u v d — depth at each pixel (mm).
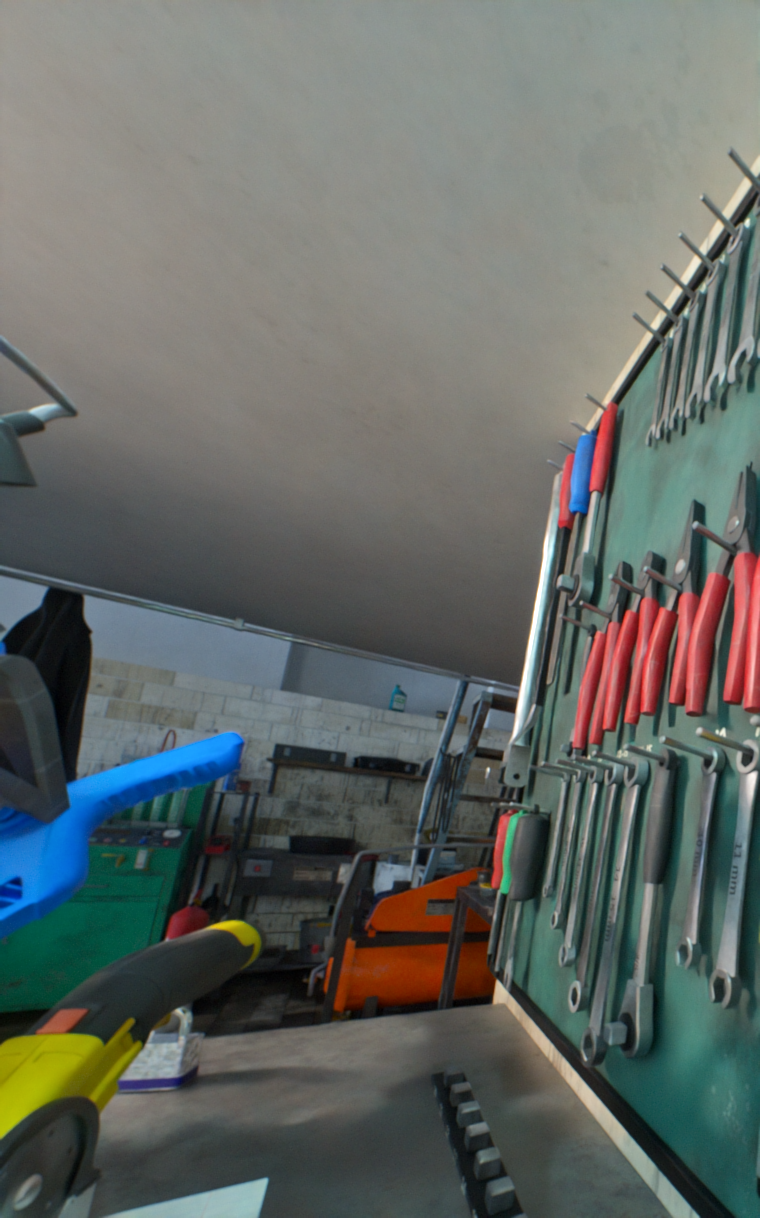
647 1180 339
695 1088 284
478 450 866
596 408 759
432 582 1381
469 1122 370
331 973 2368
